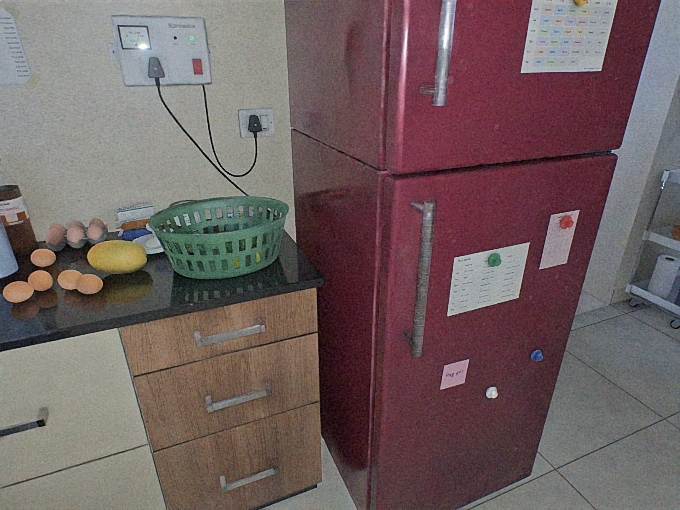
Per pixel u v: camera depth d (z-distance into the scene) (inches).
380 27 29.16
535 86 32.39
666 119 82.65
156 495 44.59
